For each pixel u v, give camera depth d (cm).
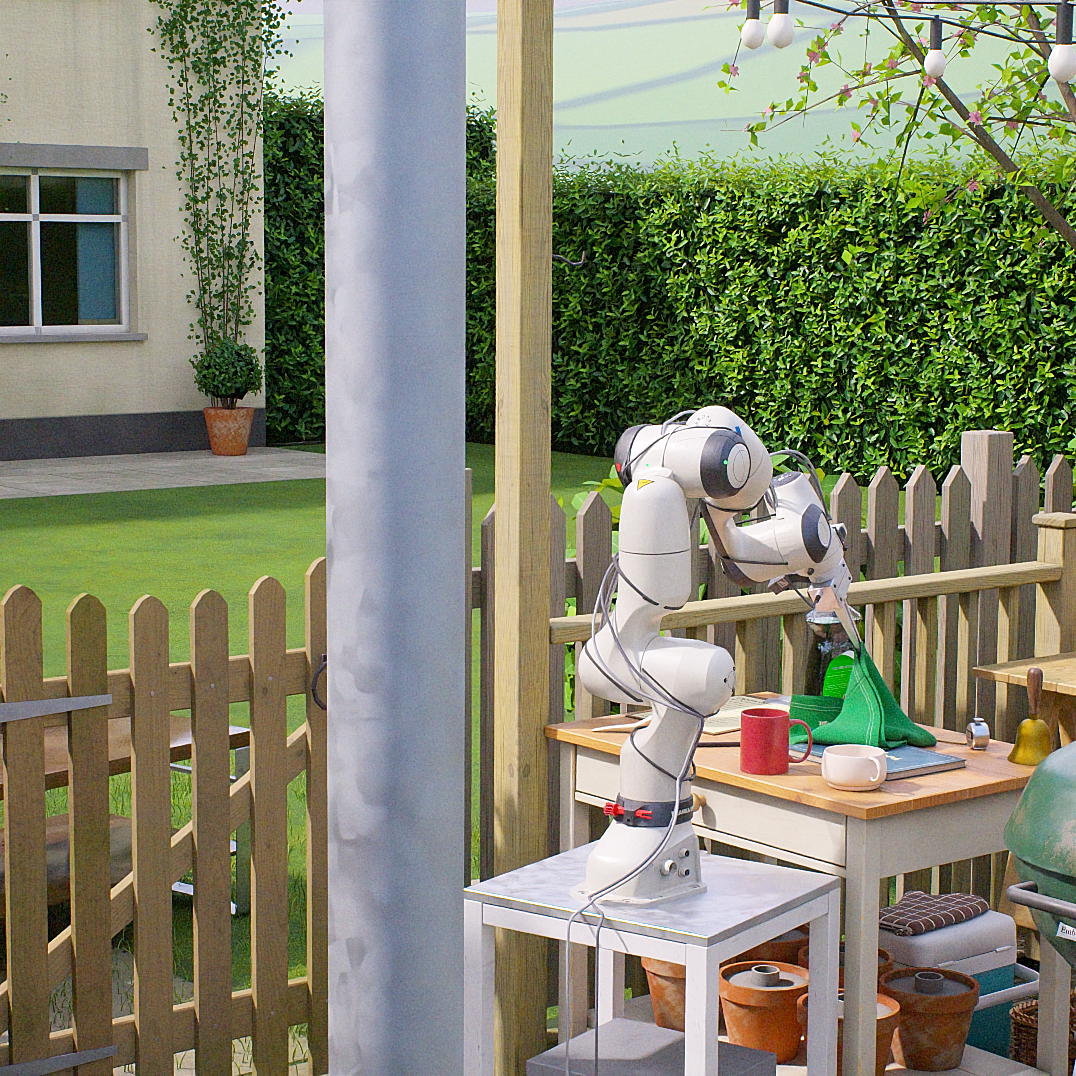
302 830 651.3
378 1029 81.8
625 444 371.0
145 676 414.8
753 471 379.0
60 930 550.7
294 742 437.5
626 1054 378.2
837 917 378.0
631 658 365.8
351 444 79.7
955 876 517.5
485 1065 371.9
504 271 425.5
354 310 79.1
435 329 79.3
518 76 418.5
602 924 355.1
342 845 81.7
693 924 351.0
